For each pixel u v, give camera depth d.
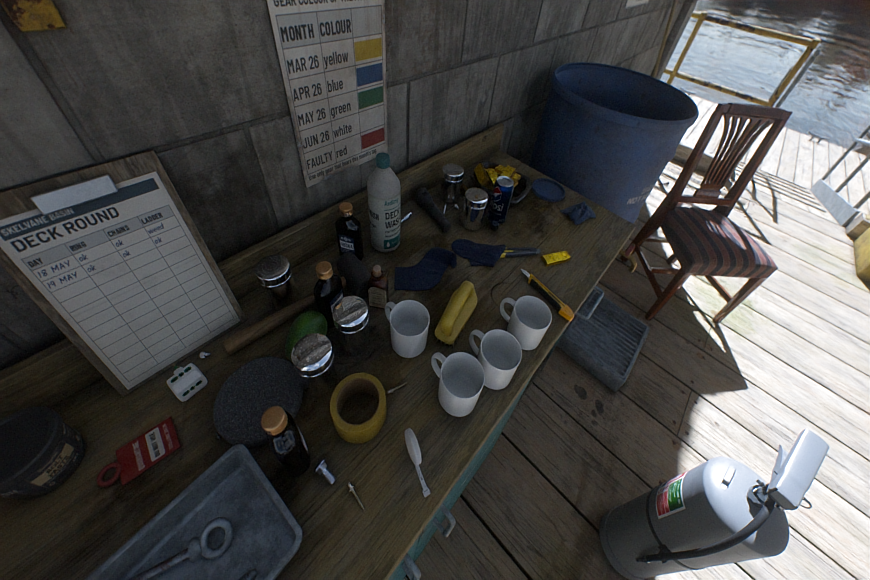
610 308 1.878
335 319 0.608
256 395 0.573
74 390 0.566
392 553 0.474
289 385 0.590
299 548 0.467
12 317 0.500
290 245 0.764
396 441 0.572
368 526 0.491
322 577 0.450
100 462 0.510
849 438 1.626
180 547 0.453
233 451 0.497
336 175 0.833
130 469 0.503
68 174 0.468
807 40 2.586
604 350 1.804
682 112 1.273
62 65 0.419
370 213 0.798
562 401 1.602
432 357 0.626
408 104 0.906
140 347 0.573
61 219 0.472
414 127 0.962
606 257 0.949
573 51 1.511
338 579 0.450
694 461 1.480
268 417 0.439
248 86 0.588
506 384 0.644
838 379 1.851
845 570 1.277
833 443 1.602
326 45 0.652
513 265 0.889
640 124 1.067
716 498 0.808
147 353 0.582
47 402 0.544
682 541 0.903
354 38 0.688
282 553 0.459
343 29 0.662
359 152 0.847
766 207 3.025
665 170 3.305
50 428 0.465
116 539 0.454
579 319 1.928
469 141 1.131
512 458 1.412
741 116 1.642
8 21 0.377
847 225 2.917
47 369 0.521
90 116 0.459
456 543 1.204
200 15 0.494
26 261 0.457
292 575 0.448
